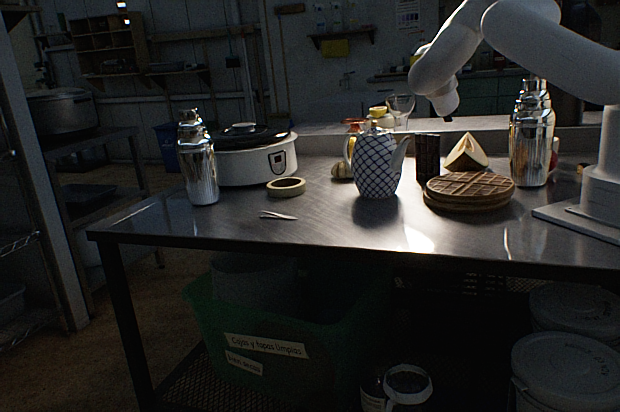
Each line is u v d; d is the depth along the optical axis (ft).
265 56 15.624
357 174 3.486
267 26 14.982
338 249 2.811
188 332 7.361
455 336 4.551
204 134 3.645
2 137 6.816
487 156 4.375
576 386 2.938
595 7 12.032
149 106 18.241
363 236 2.912
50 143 7.799
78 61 17.692
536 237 2.685
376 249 2.724
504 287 4.314
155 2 16.652
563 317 3.611
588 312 3.641
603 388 2.901
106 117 19.179
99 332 7.625
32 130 6.841
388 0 13.706
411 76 3.386
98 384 6.415
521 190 3.431
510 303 5.025
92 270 8.625
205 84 17.032
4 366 7.006
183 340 7.174
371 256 2.746
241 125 4.361
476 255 2.542
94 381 6.483
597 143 4.116
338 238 2.919
